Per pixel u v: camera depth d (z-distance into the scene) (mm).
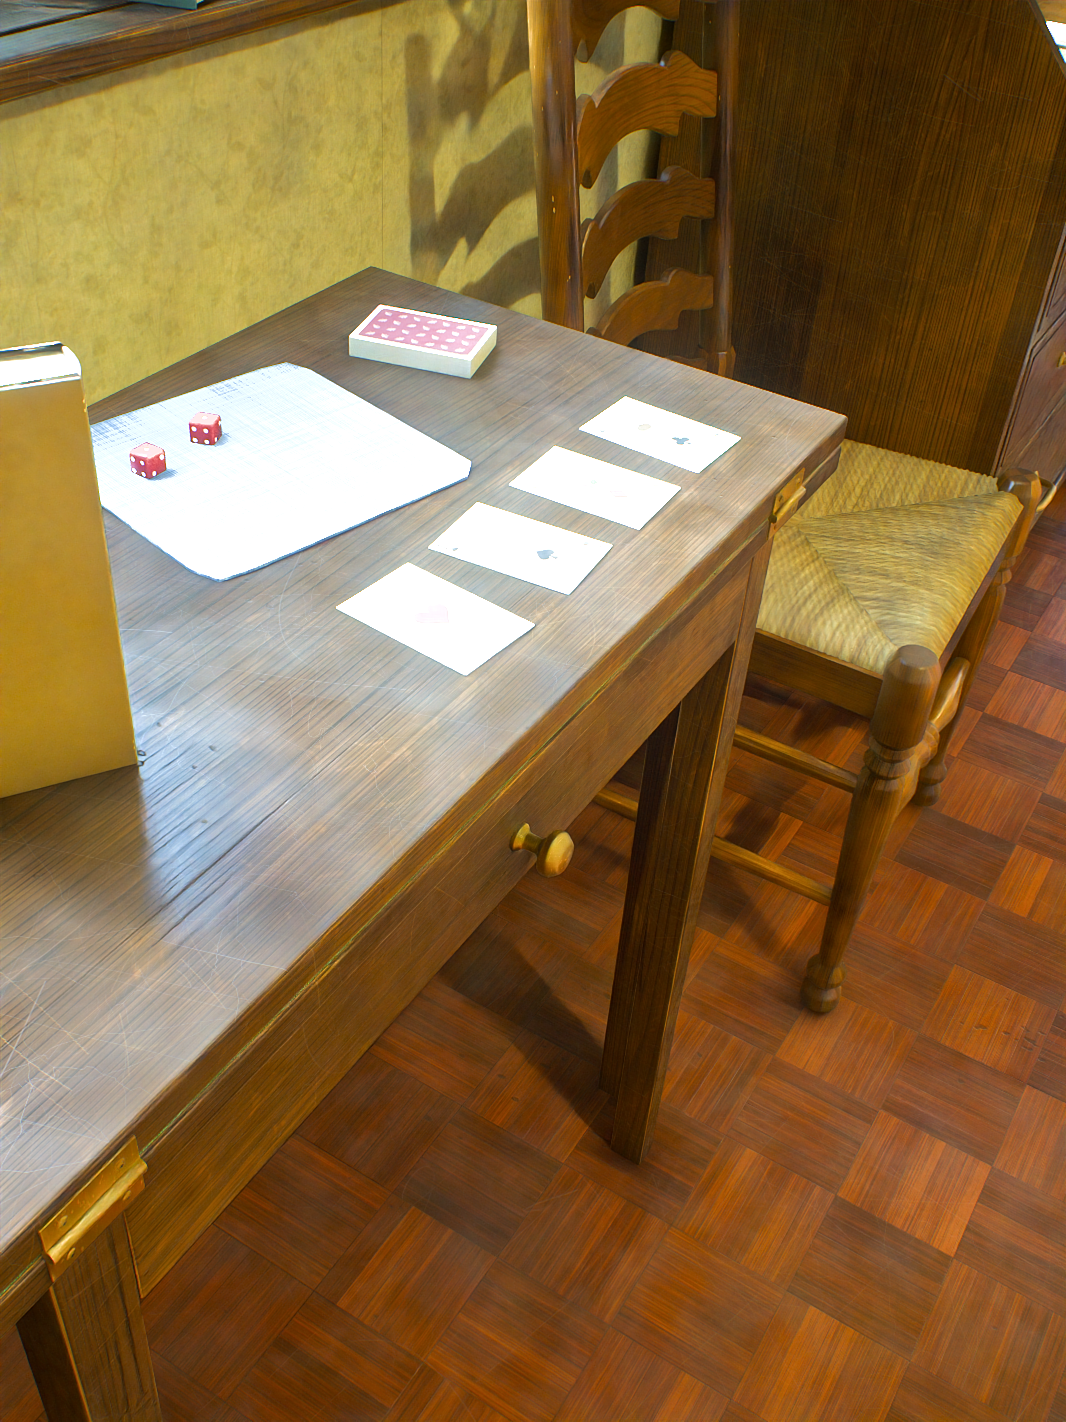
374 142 1273
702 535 836
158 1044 533
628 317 1404
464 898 717
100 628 600
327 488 847
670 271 1460
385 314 1013
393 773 658
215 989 555
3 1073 519
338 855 615
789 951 1583
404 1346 1210
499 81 1406
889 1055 1480
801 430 946
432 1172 1341
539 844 739
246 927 580
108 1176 502
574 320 1235
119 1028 537
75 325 1052
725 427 943
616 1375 1202
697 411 958
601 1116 1400
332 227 1268
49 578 576
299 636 735
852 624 1285
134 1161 514
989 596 1575
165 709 683
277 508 826
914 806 1783
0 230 963
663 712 885
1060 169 1484
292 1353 1199
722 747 1039
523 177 1512
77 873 597
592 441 917
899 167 1569
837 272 1668
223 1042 540
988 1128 1418
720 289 1525
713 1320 1245
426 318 1012
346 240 1292
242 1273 1251
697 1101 1421
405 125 1303
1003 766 1855
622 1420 1173
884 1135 1404
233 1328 1213
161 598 754
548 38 1104
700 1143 1383
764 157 1643
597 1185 1341
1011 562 1552
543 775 747
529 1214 1313
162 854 609
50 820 621
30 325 1016
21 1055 525
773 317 1740
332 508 830
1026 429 1786
